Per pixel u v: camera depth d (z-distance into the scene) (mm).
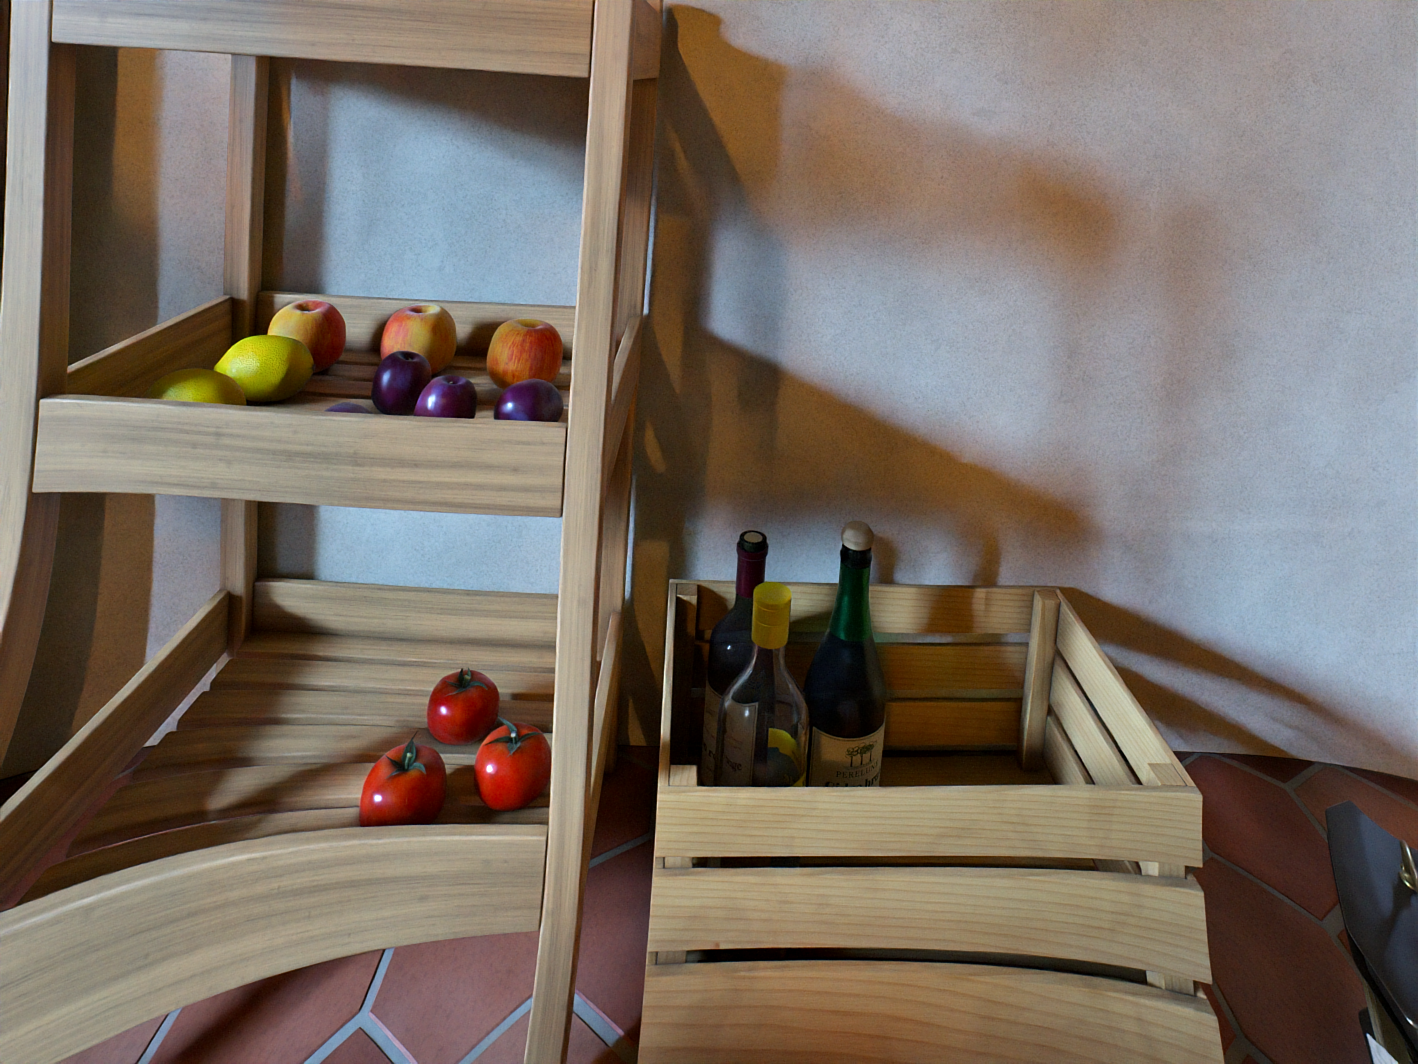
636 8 642
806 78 972
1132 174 1000
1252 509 1029
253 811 734
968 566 1011
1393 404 1034
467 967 759
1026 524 1012
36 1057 633
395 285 955
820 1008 685
